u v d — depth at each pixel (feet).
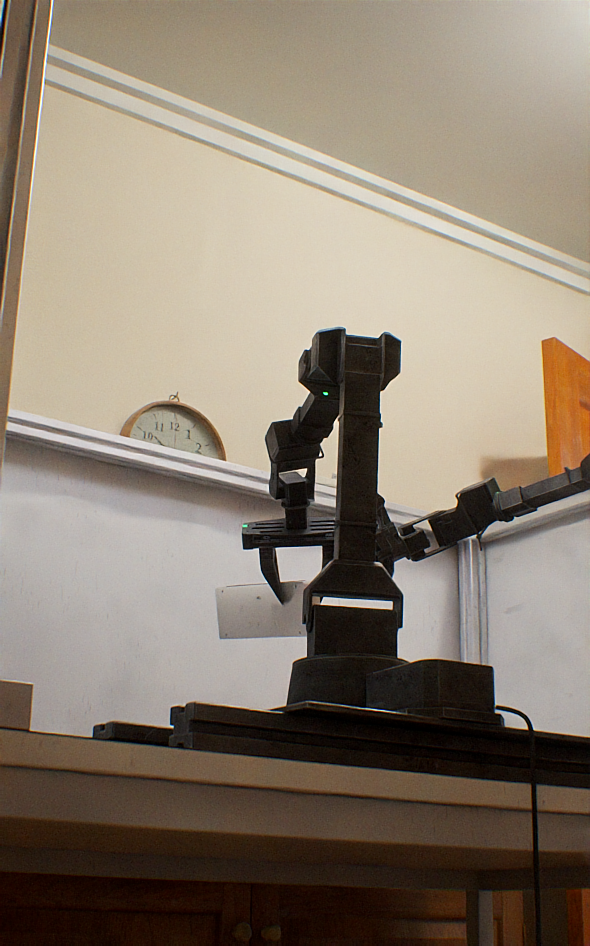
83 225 9.947
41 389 9.356
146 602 7.431
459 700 3.803
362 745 3.699
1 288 3.359
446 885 7.917
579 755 4.160
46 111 10.030
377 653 4.367
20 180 3.463
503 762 3.993
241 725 3.461
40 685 6.913
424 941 8.391
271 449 5.502
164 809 3.252
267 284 10.857
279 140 11.134
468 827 3.806
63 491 7.305
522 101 10.598
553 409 10.687
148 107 10.536
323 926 8.001
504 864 7.336
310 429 5.325
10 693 3.072
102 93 10.302
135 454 7.482
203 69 10.280
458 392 11.828
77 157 10.084
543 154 11.326
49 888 7.046
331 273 11.313
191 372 10.165
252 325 10.646
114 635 7.265
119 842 5.902
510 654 8.516
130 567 7.439
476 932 7.984
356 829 3.573
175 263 10.360
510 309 12.556
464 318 12.142
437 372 11.740
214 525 7.842
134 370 9.863
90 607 7.221
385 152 11.355
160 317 10.134
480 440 11.826
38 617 7.015
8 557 7.011
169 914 7.440
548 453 10.603
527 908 10.675
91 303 9.800
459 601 8.847
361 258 11.574
